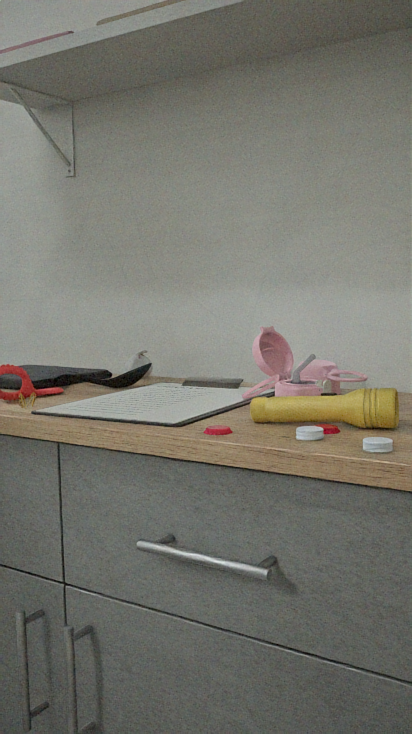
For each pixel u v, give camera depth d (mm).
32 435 888
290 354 983
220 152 1196
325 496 688
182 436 763
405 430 773
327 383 906
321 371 1021
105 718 885
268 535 728
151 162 1276
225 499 753
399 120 1028
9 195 1483
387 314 1066
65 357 1441
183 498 783
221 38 1036
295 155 1122
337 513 683
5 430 915
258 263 1177
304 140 1111
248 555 744
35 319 1477
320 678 711
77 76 1206
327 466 671
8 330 1525
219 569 766
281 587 725
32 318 1482
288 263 1147
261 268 1175
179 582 798
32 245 1461
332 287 1110
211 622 779
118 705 870
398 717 669
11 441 929
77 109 1359
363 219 1072
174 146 1246
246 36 1029
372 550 667
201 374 1262
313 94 1096
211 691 788
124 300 1342
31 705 960
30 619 907
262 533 732
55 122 1393
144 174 1287
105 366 1384
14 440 925
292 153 1125
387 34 1025
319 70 1086
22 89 1263
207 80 1196
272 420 821
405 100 1020
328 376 984
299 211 1128
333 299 1111
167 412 888
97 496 854
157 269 1292
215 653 780
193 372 1271
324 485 688
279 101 1128
